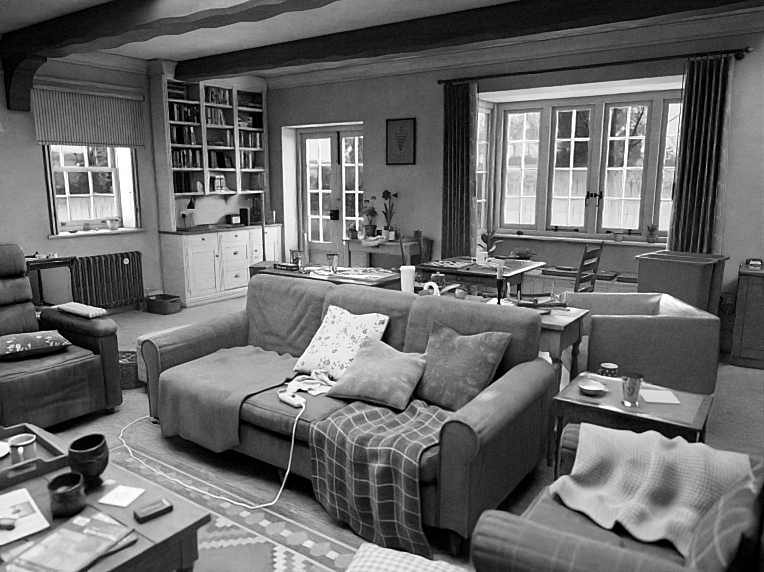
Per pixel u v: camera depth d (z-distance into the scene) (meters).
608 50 5.214
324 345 3.089
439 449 2.216
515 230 6.880
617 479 1.916
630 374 2.411
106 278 6.188
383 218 6.876
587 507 1.833
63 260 5.364
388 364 2.788
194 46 5.661
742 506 1.457
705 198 4.866
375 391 2.659
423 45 4.682
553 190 6.614
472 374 2.622
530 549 1.426
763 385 4.204
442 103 6.218
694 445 1.870
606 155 6.222
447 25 4.533
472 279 4.710
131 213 6.524
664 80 5.196
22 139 5.495
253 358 3.398
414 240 5.797
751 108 4.677
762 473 1.540
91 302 6.080
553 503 1.903
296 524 2.519
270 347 3.579
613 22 3.888
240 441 2.864
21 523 1.741
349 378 2.773
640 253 6.112
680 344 3.176
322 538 2.421
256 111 7.562
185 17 3.783
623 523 1.725
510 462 2.495
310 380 2.937
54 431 3.454
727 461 1.785
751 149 4.718
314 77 7.088
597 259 4.849
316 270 4.011
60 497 1.769
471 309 2.870
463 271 4.711
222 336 3.535
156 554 1.715
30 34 4.906
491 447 2.304
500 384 2.450
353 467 2.391
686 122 4.836
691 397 2.457
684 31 4.826
